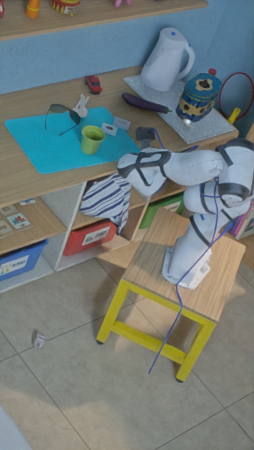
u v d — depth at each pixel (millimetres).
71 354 3389
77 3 3158
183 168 2851
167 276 3258
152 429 3247
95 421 3198
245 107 4122
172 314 3703
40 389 3229
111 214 3463
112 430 3192
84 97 3596
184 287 3249
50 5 3165
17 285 3472
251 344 3712
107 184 3394
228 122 3797
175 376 3463
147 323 3624
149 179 3048
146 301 3714
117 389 3333
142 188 3065
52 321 3481
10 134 3295
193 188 3083
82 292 3642
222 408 3416
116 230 3755
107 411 3246
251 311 3858
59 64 3569
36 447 3048
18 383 3219
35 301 3531
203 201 3057
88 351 3425
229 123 3793
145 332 3585
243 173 2779
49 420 3143
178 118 3698
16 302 3498
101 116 3544
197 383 3470
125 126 3516
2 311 3443
